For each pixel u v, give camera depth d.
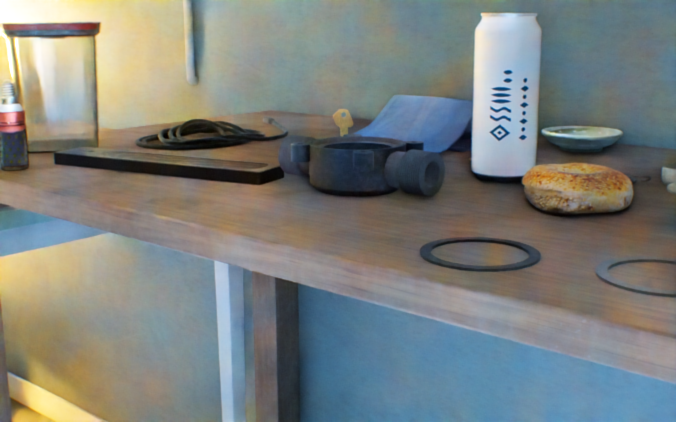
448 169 0.959
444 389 1.417
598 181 0.744
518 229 0.697
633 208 0.767
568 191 0.730
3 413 1.147
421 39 1.331
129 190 0.858
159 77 1.760
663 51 1.096
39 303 2.233
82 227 1.364
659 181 0.886
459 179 0.903
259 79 1.574
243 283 1.698
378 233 0.687
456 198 0.812
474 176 0.918
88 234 1.374
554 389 1.282
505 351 1.327
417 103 1.169
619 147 1.103
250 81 1.590
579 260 0.610
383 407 1.512
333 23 1.439
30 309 2.269
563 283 0.559
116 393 2.066
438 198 0.813
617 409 1.221
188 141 1.128
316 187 0.839
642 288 0.542
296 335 1.565
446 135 1.084
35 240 1.305
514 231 0.691
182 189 0.861
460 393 1.397
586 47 1.161
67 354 2.185
